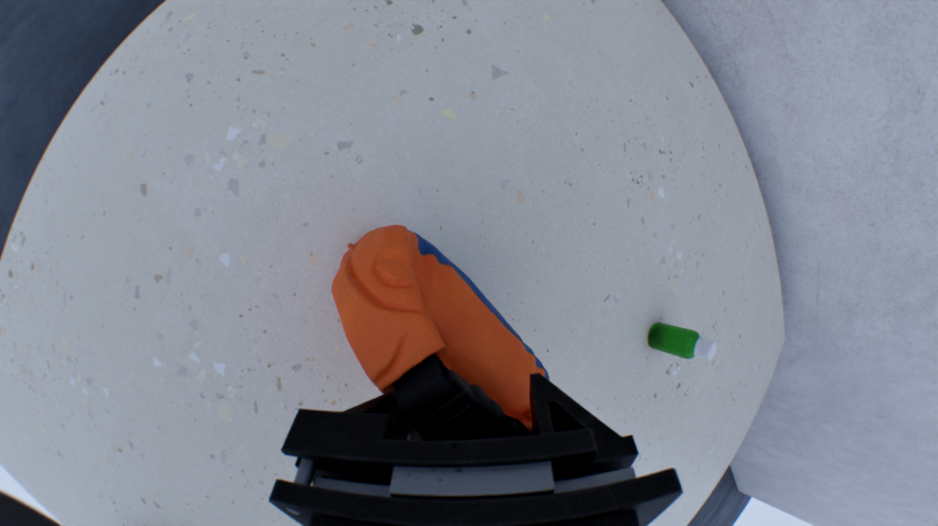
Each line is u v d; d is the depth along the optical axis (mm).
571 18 274
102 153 128
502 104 253
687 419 411
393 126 223
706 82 386
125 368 152
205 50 157
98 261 138
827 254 437
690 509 520
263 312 201
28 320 85
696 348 278
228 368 192
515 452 70
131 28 467
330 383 222
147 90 140
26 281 84
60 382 107
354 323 113
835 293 458
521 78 257
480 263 257
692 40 409
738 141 433
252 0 163
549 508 56
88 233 130
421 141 232
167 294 171
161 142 156
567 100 276
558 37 269
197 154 171
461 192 247
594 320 305
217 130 175
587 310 301
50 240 103
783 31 218
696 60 376
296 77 193
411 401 99
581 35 280
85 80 408
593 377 313
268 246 200
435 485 67
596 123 291
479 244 255
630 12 311
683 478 452
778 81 311
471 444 74
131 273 155
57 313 111
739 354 476
